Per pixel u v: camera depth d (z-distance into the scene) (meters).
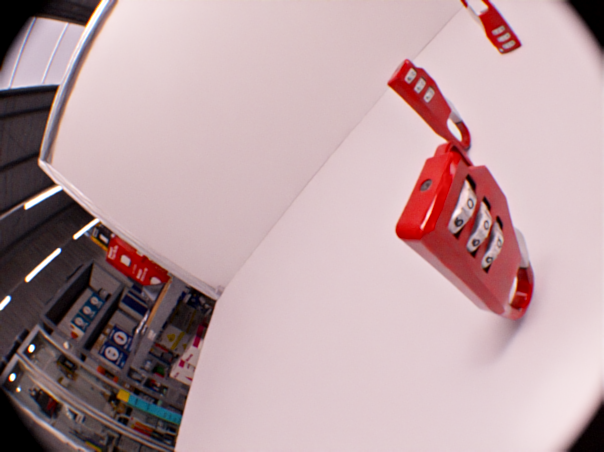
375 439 0.098
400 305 0.148
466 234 0.055
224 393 0.273
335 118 0.491
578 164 0.078
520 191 0.110
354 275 0.211
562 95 0.096
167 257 0.609
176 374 1.048
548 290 0.073
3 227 3.512
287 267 0.354
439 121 0.153
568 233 0.074
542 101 0.113
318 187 0.458
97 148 0.477
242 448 0.171
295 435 0.141
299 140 0.507
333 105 0.479
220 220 0.573
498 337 0.084
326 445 0.117
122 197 0.535
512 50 0.162
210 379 0.344
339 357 0.164
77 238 6.851
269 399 0.194
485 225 0.055
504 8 0.205
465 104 0.200
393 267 0.175
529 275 0.076
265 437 0.162
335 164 0.454
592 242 0.060
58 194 5.931
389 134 0.322
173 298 0.808
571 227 0.073
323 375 0.164
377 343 0.144
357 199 0.292
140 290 7.609
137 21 0.362
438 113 0.152
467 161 0.061
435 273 0.139
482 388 0.075
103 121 0.452
